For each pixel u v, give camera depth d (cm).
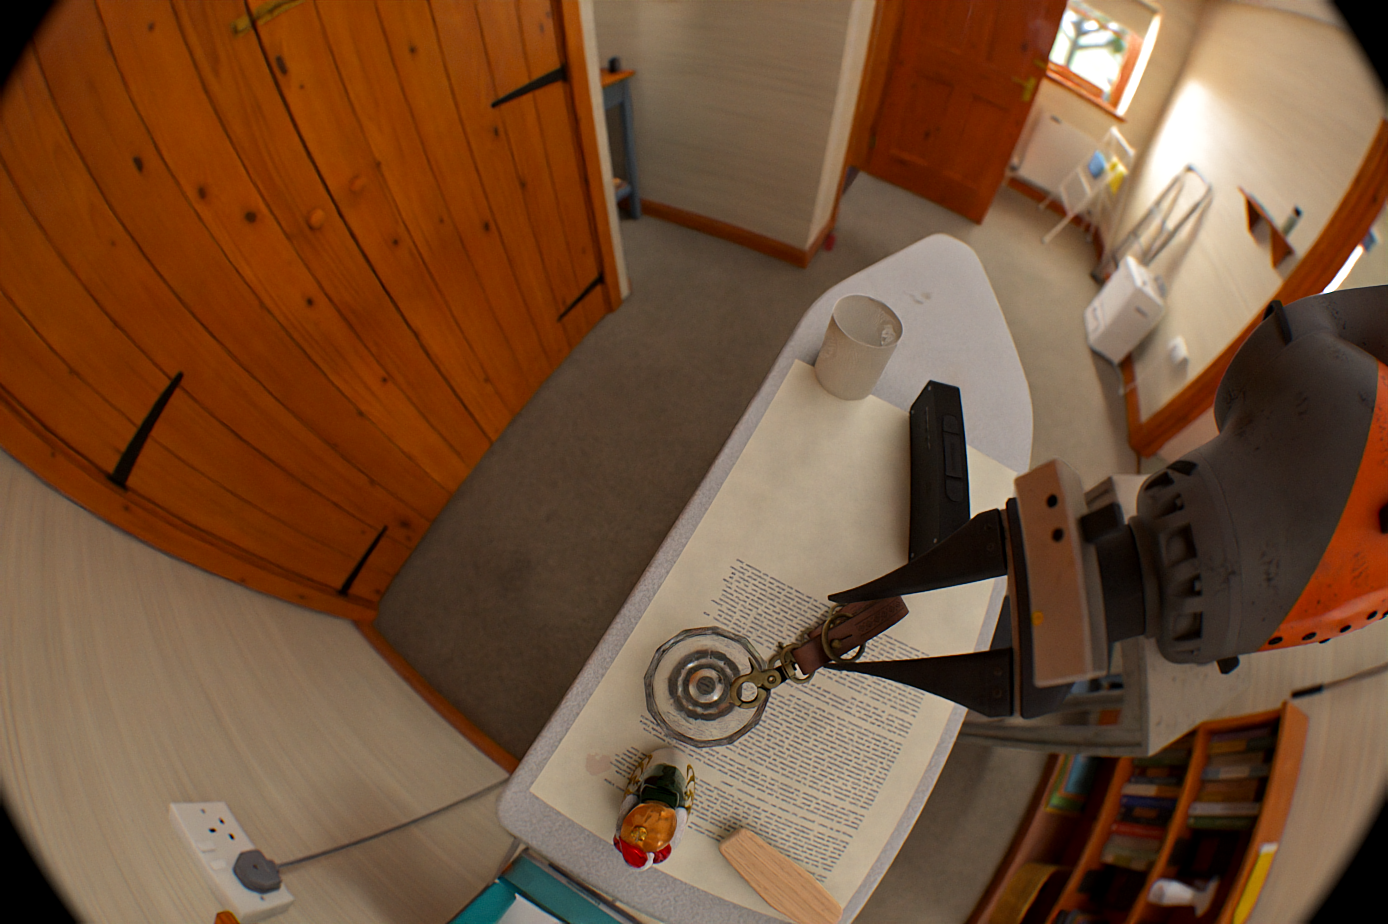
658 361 167.1
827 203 182.6
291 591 83.2
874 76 189.6
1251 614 6.8
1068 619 11.8
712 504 46.9
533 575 128.9
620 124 174.3
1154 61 104.2
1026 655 16.3
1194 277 112.8
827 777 33.4
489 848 55.4
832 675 38.3
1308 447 5.2
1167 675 32.7
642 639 40.3
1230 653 7.8
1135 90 132.5
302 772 38.9
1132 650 37.9
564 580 128.4
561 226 127.9
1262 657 39.8
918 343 57.9
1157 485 13.2
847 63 113.3
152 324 34.9
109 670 16.2
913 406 50.6
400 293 88.1
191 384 46.7
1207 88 71.9
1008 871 70.3
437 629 119.2
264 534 73.2
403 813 49.2
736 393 160.0
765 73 126.1
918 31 150.1
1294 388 6.2
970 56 145.4
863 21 104.9
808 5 96.4
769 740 35.5
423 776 65.1
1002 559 19.9
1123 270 150.5
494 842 58.3
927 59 161.3
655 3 115.4
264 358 61.5
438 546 132.3
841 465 48.9
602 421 154.7
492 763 92.5
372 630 113.9
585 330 170.2
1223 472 9.3
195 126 26.3
